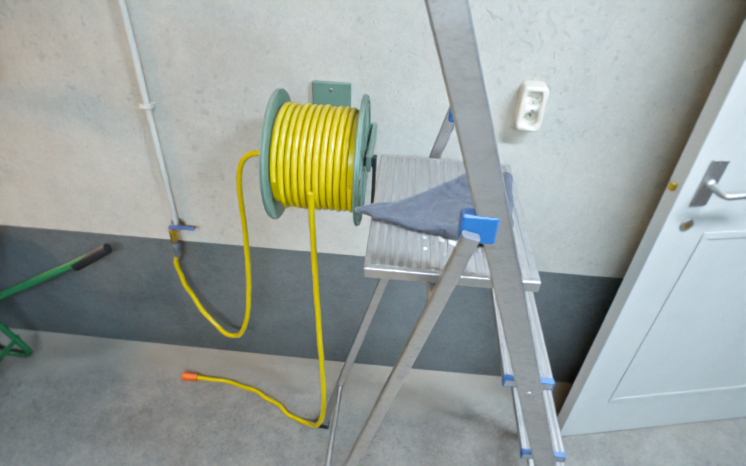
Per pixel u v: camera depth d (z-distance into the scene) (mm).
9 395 1766
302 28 1183
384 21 1157
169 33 1218
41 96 1354
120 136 1410
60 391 1787
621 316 1337
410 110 1286
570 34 1136
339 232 1552
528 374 807
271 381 1859
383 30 1170
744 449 1704
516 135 1302
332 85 1251
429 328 735
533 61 1182
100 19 1211
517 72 1201
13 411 1717
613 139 1283
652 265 1227
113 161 1465
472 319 1734
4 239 1702
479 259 755
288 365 1918
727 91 952
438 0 482
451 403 1812
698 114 1222
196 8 1176
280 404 1767
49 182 1534
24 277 1812
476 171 594
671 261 1226
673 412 1706
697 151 1035
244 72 1263
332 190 1102
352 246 1582
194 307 1826
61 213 1607
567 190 1388
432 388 1861
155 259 1695
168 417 1724
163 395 1792
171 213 1536
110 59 1272
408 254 758
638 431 1745
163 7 1181
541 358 885
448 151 1348
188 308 1833
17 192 1570
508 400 1830
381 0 1129
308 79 1260
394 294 1694
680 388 1612
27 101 1367
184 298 1801
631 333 1391
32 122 1407
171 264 1702
